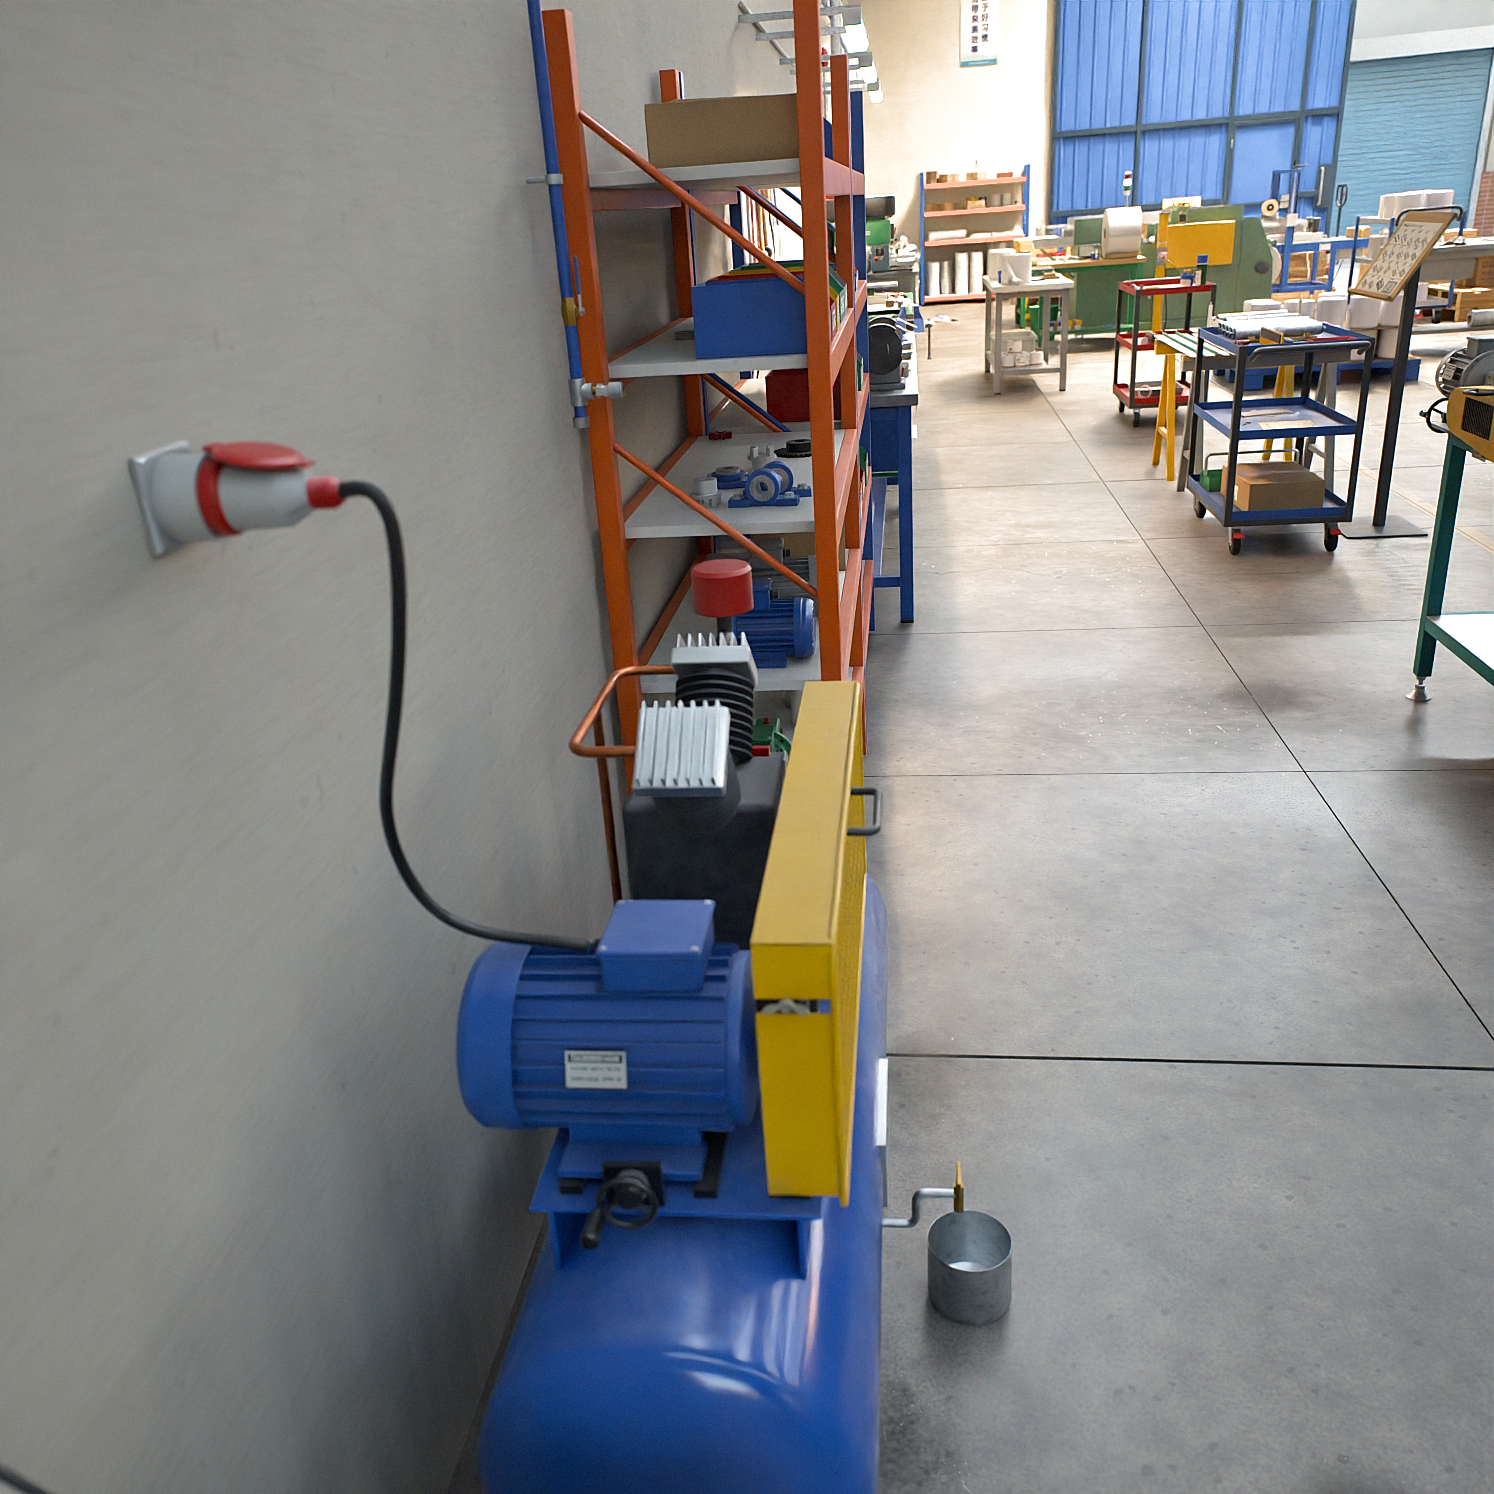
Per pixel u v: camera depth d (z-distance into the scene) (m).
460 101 1.799
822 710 1.739
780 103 2.217
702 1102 1.320
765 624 2.652
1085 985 2.622
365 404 1.465
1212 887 2.952
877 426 6.061
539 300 2.161
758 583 2.663
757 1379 1.203
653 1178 1.303
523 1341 1.298
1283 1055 2.380
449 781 1.706
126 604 1.017
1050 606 5.007
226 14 1.189
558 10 2.129
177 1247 1.078
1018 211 18.655
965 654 4.550
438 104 1.715
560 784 2.239
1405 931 2.738
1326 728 3.747
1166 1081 2.330
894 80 18.199
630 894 2.776
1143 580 5.249
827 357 2.289
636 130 2.964
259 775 1.215
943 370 11.898
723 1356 1.204
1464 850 3.041
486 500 1.873
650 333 3.085
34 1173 0.908
